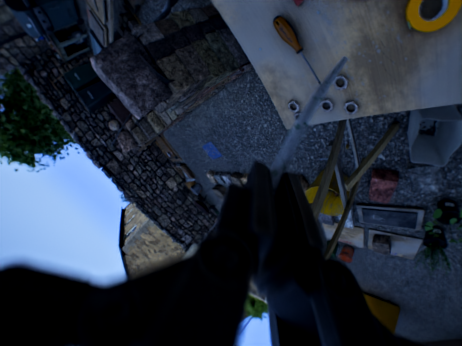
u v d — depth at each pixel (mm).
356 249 1908
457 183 637
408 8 130
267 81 418
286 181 61
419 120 490
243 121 1683
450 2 97
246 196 56
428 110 475
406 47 174
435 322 1650
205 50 793
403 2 137
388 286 1957
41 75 2411
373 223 1331
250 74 1208
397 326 2983
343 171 1275
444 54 143
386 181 925
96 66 508
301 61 321
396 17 156
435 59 155
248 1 276
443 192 734
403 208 1016
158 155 4525
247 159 2138
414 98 214
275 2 251
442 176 631
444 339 1790
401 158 849
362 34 207
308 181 1679
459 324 1255
